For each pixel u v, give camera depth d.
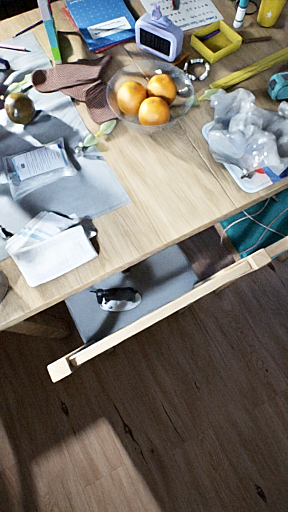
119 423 1.208
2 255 0.647
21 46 0.850
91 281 0.636
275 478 1.141
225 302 1.360
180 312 1.301
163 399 1.235
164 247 0.683
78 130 0.751
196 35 0.828
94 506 1.119
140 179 0.704
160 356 1.289
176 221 0.669
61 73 0.803
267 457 1.163
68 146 0.735
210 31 0.847
